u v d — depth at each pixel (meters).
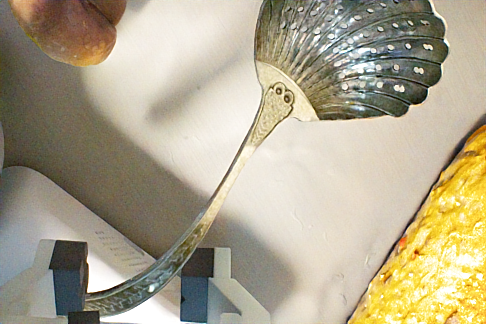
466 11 0.452
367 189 0.468
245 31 0.432
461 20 0.452
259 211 0.459
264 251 0.466
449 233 0.421
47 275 0.264
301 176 0.458
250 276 0.468
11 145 0.425
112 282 0.384
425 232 0.433
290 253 0.469
